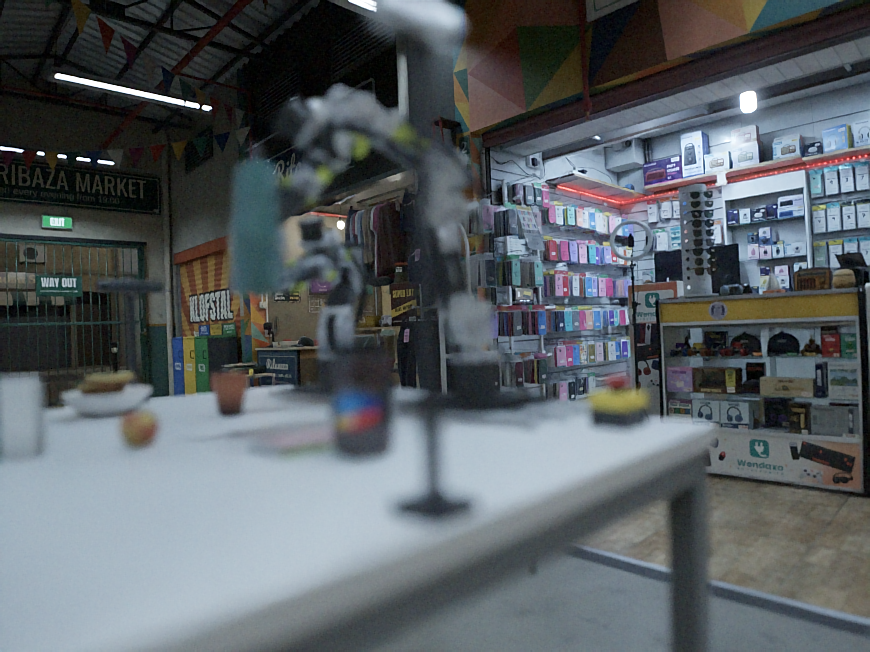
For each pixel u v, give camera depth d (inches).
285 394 58.95
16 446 31.58
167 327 352.68
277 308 287.79
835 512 100.15
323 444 32.68
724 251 195.40
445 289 43.24
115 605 13.95
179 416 48.13
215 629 13.42
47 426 44.62
